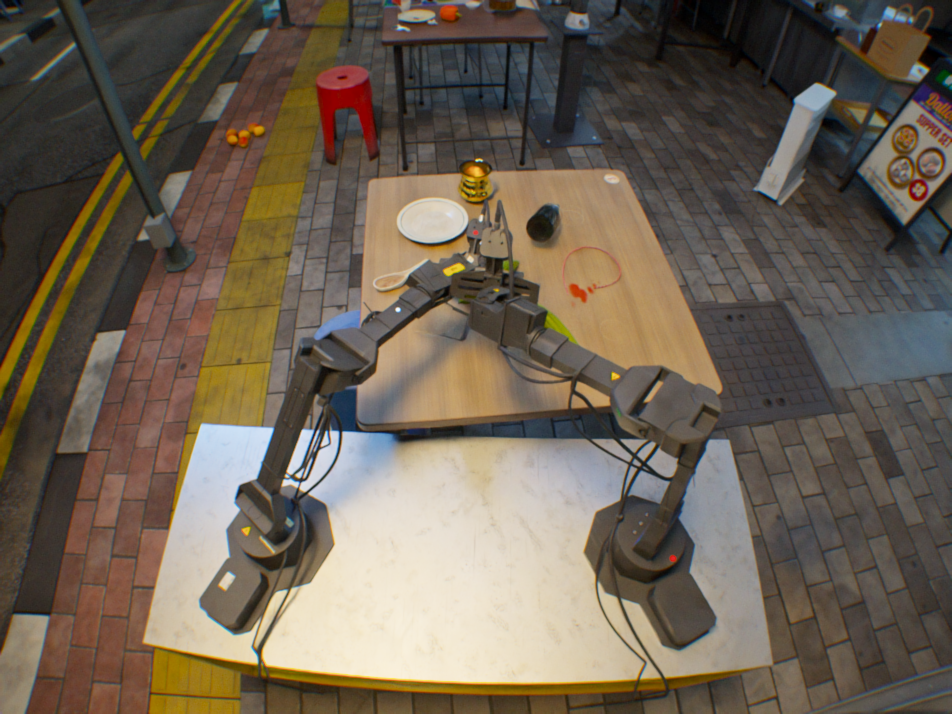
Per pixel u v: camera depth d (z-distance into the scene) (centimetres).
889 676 130.9
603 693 134.5
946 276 245.1
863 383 199.2
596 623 88.4
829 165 304.2
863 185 293.8
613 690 123.3
